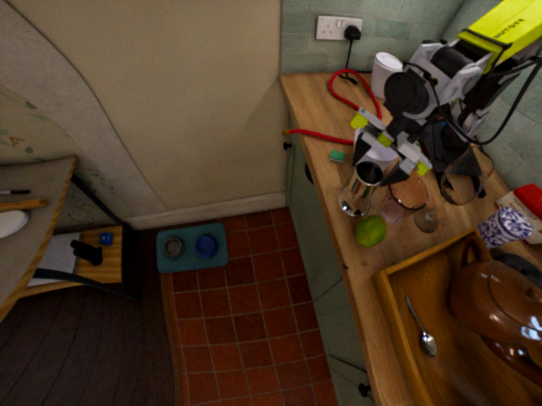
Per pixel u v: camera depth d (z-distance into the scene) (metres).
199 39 0.593
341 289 0.635
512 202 0.481
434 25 0.638
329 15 0.593
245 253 1.387
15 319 1.097
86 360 0.999
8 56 0.499
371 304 0.416
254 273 1.330
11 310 1.119
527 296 0.282
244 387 0.982
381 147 0.591
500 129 0.326
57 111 0.619
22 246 0.582
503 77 0.351
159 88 0.697
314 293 1.033
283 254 1.390
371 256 0.467
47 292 1.161
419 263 0.447
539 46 0.305
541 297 0.269
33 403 0.941
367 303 0.418
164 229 1.438
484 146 0.630
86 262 1.071
